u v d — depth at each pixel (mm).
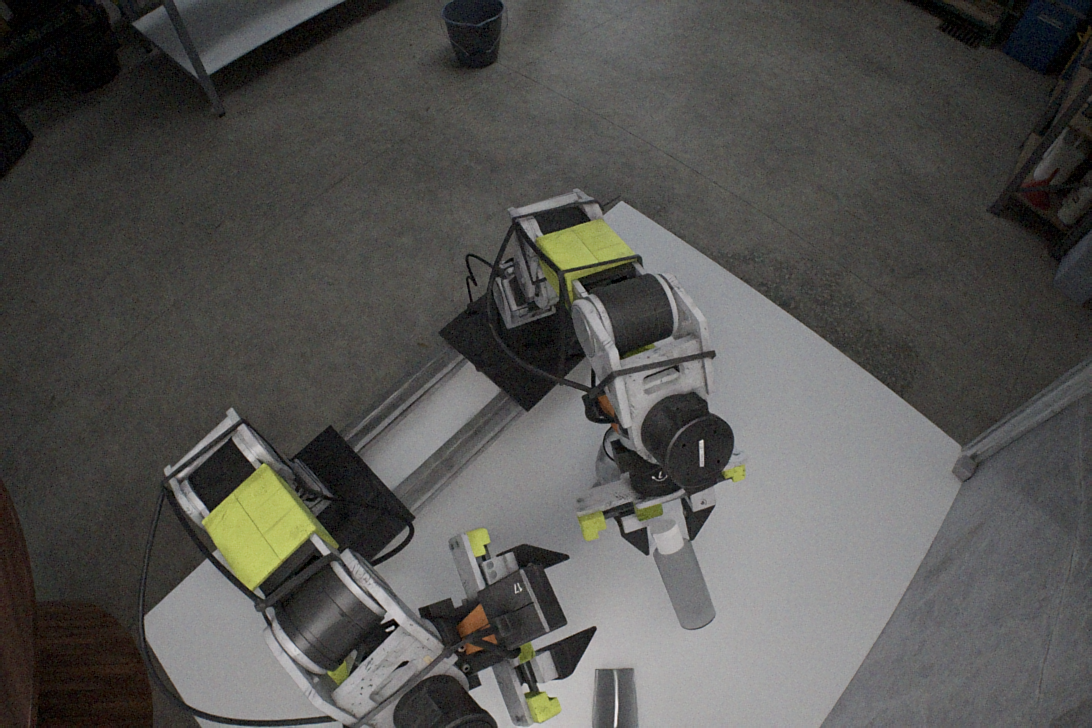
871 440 883
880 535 806
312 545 374
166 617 770
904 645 642
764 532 820
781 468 868
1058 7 2500
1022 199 2067
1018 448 710
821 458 872
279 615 337
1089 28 2420
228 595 790
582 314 437
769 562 798
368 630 351
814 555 799
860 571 782
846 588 772
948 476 845
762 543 812
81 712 1130
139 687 1338
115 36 3085
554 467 882
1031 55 2775
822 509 832
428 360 932
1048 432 647
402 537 834
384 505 802
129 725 1251
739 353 970
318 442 860
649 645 751
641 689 722
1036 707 357
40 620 1206
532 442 903
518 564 468
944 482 840
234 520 389
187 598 786
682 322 447
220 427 439
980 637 497
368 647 372
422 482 840
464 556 464
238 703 713
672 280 444
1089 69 1982
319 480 757
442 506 856
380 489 823
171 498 396
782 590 777
